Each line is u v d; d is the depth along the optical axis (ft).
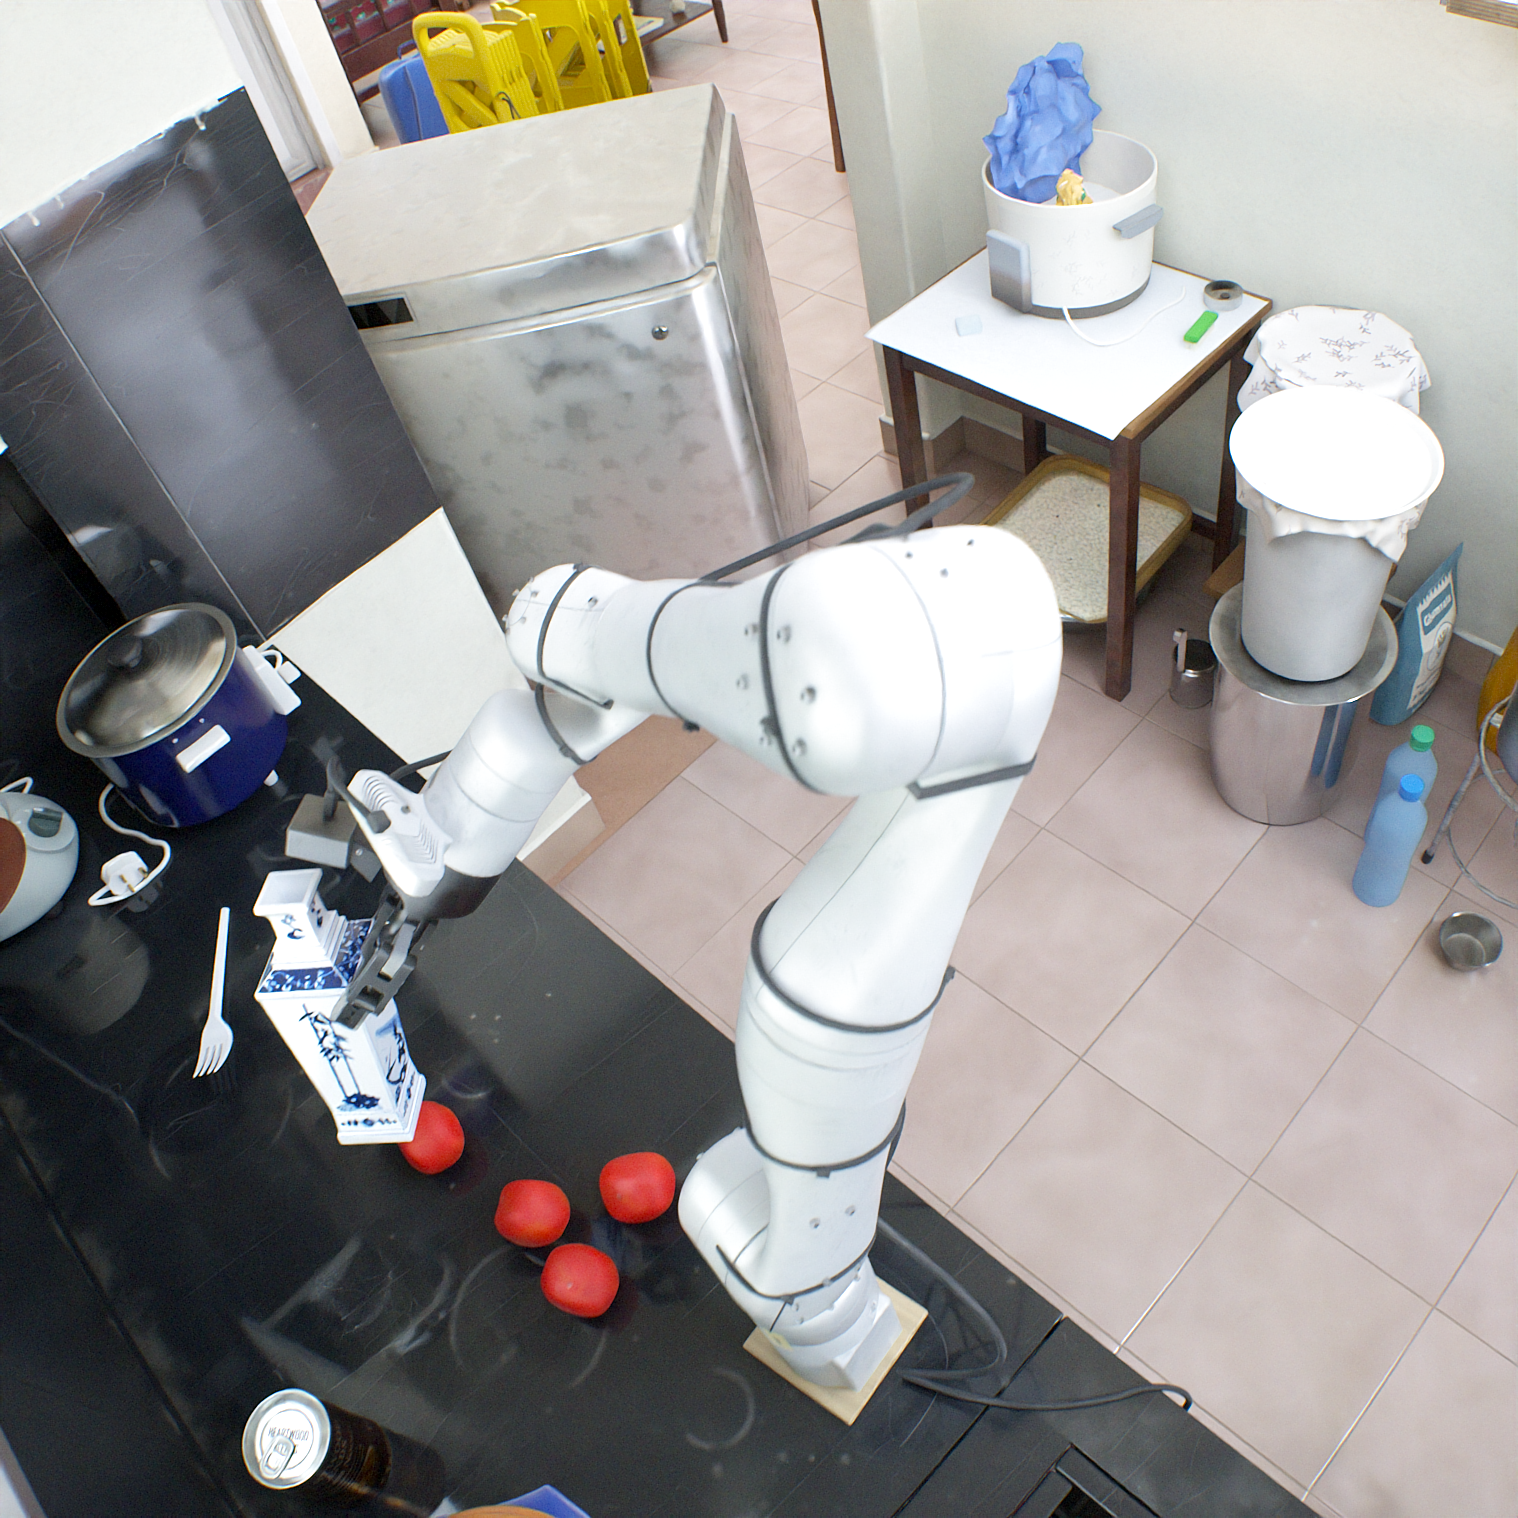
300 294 4.658
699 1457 3.074
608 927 7.246
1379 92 5.164
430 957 4.196
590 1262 3.262
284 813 4.736
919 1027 1.869
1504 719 5.582
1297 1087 5.893
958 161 7.362
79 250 3.968
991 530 1.524
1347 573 5.314
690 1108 3.688
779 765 1.539
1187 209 6.425
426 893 2.467
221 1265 3.633
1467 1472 4.689
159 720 4.267
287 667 4.924
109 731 4.265
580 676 2.204
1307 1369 5.103
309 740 4.955
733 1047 3.785
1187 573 8.084
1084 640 7.894
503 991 4.059
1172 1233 5.598
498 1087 3.847
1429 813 6.655
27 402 4.099
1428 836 6.571
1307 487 5.138
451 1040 3.982
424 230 6.241
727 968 6.932
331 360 4.901
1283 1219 5.526
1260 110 5.683
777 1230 2.155
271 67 13.262
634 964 4.030
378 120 16.046
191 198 4.159
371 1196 3.693
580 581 2.267
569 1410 3.205
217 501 4.845
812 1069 1.862
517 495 6.806
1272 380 5.837
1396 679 6.728
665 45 15.691
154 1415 3.241
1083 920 6.692
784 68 14.438
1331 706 5.924
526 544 7.095
